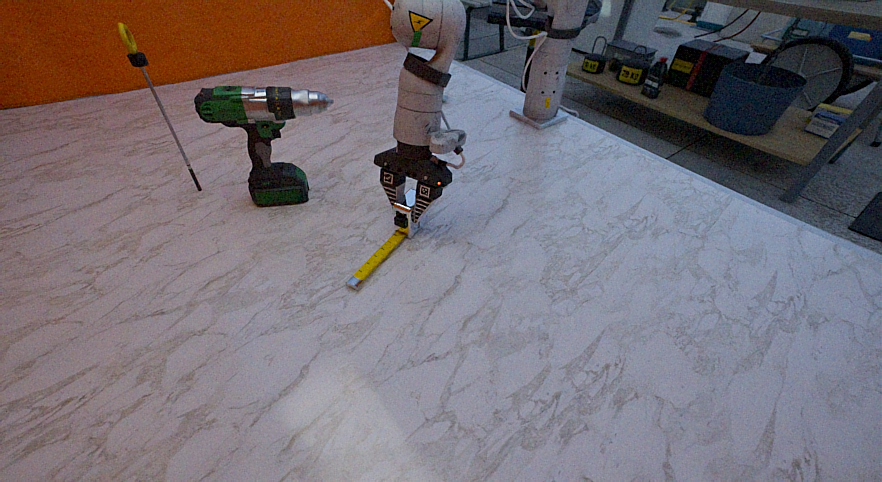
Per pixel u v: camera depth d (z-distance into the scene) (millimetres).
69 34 1029
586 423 514
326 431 492
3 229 723
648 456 488
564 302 659
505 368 566
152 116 1055
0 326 580
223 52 1250
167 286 645
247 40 1265
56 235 718
